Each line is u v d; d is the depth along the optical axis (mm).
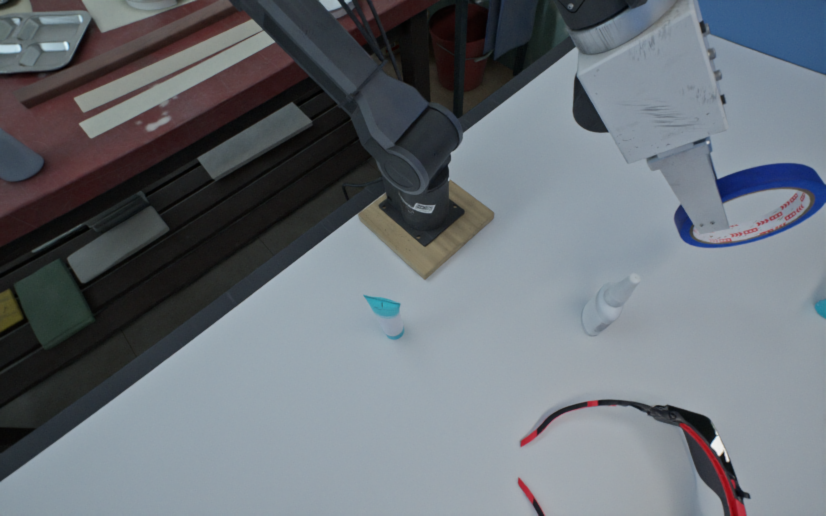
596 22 200
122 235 1348
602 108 235
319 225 542
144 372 455
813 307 448
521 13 1297
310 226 1614
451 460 391
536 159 575
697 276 472
